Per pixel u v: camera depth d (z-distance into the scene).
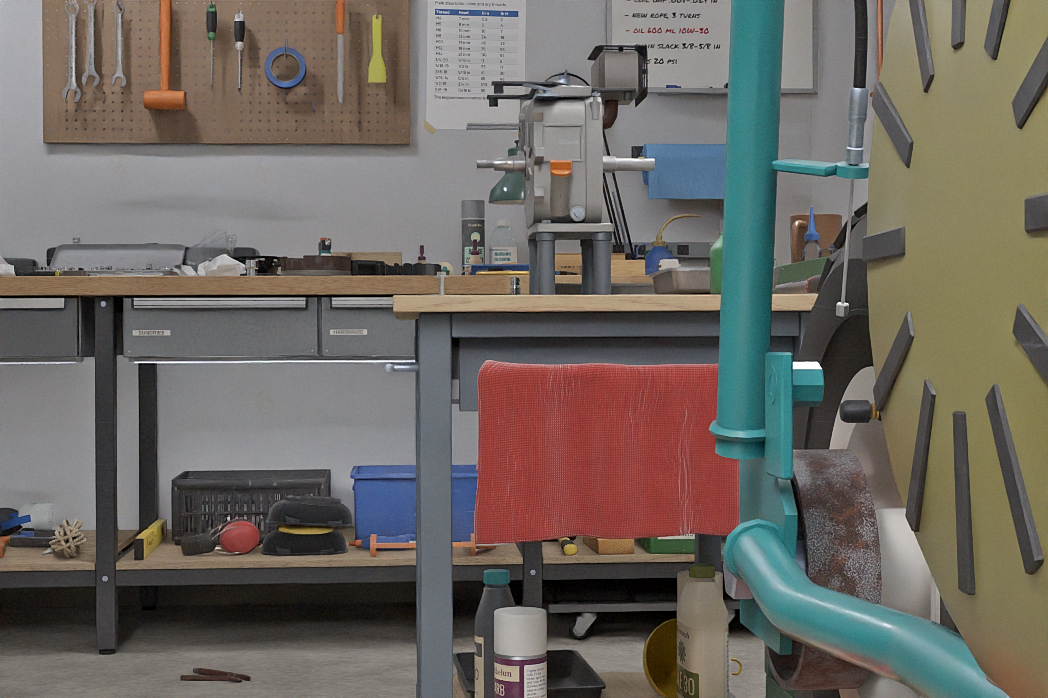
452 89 4.768
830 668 0.695
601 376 1.881
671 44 4.803
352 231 4.749
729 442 0.704
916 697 0.765
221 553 4.138
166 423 4.713
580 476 1.887
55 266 4.365
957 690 0.458
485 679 2.193
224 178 4.722
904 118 0.348
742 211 0.683
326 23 4.716
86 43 4.667
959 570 0.314
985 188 0.298
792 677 0.709
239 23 4.641
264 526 4.316
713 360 2.015
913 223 0.340
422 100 4.761
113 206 4.699
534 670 2.049
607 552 4.082
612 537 1.880
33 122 4.682
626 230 4.673
